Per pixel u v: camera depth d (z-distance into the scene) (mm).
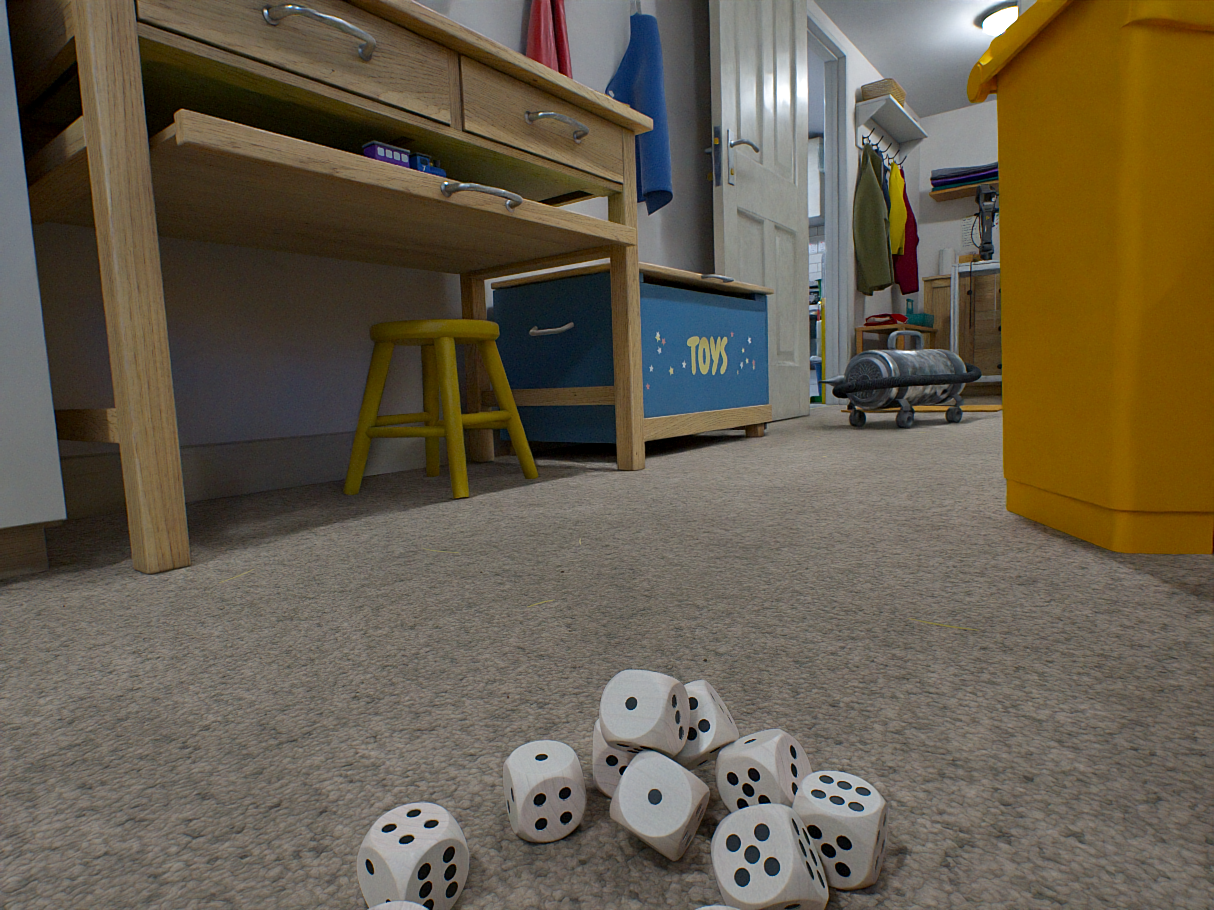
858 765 331
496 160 1166
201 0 762
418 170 1021
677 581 646
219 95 927
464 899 254
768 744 282
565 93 1216
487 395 1715
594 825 294
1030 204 801
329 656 494
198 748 371
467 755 354
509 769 287
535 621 551
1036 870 257
